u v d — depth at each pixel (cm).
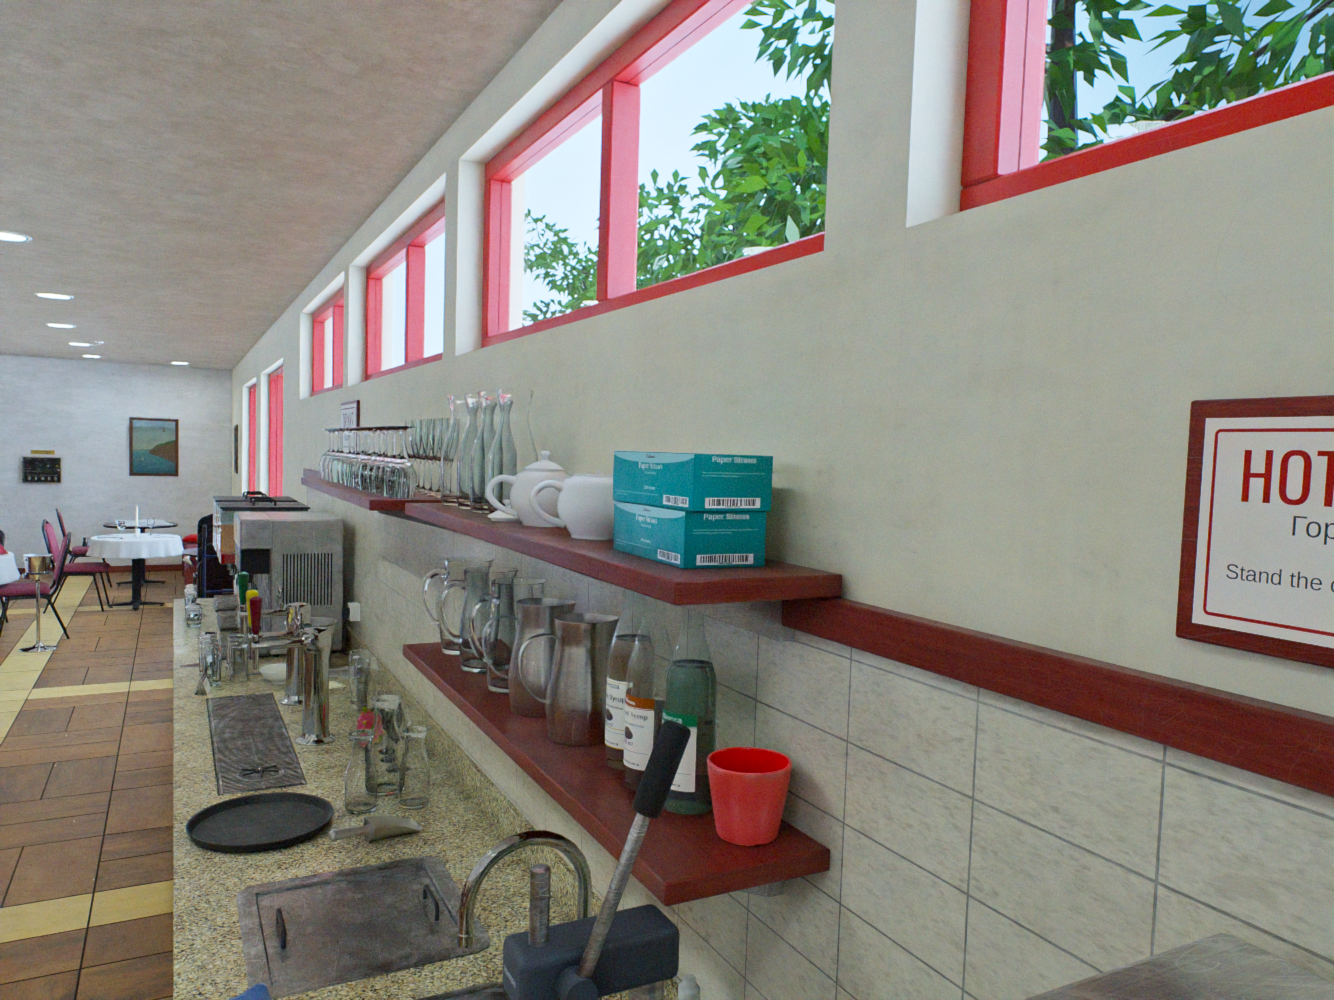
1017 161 104.7
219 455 1298.1
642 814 96.4
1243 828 71.1
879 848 107.6
